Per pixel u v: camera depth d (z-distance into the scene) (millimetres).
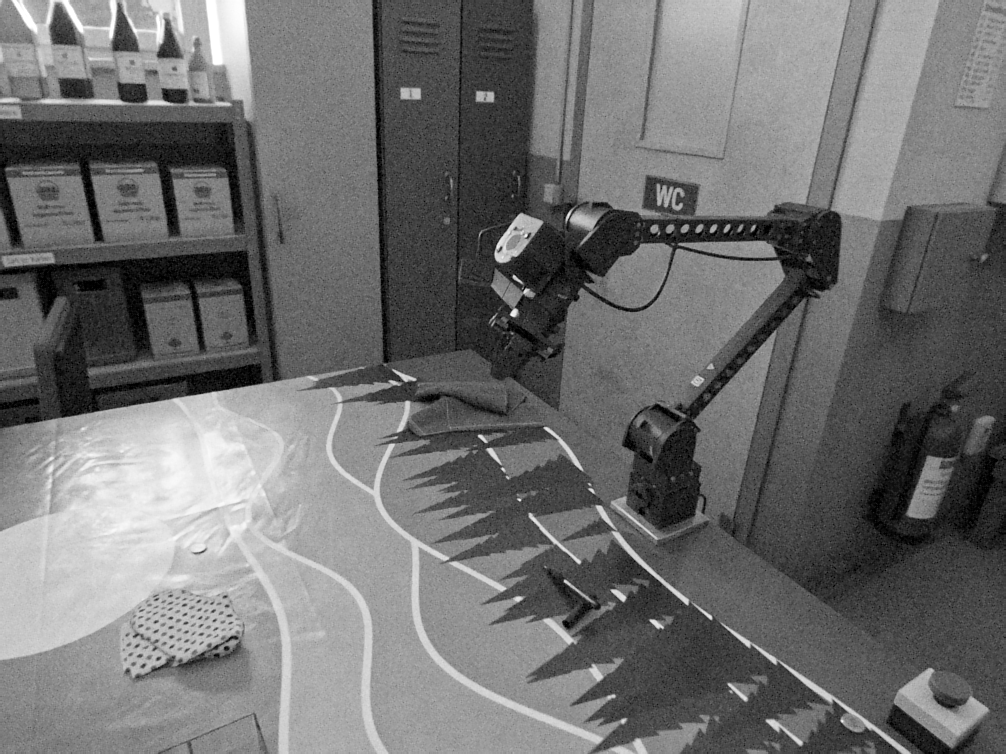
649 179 2048
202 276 2521
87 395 1869
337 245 2350
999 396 2191
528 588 935
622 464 1263
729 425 1933
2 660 773
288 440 1290
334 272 2382
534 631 860
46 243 1978
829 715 757
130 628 819
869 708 768
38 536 987
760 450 1845
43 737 685
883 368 1708
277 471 1186
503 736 716
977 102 1461
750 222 919
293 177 2185
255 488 1133
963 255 1533
